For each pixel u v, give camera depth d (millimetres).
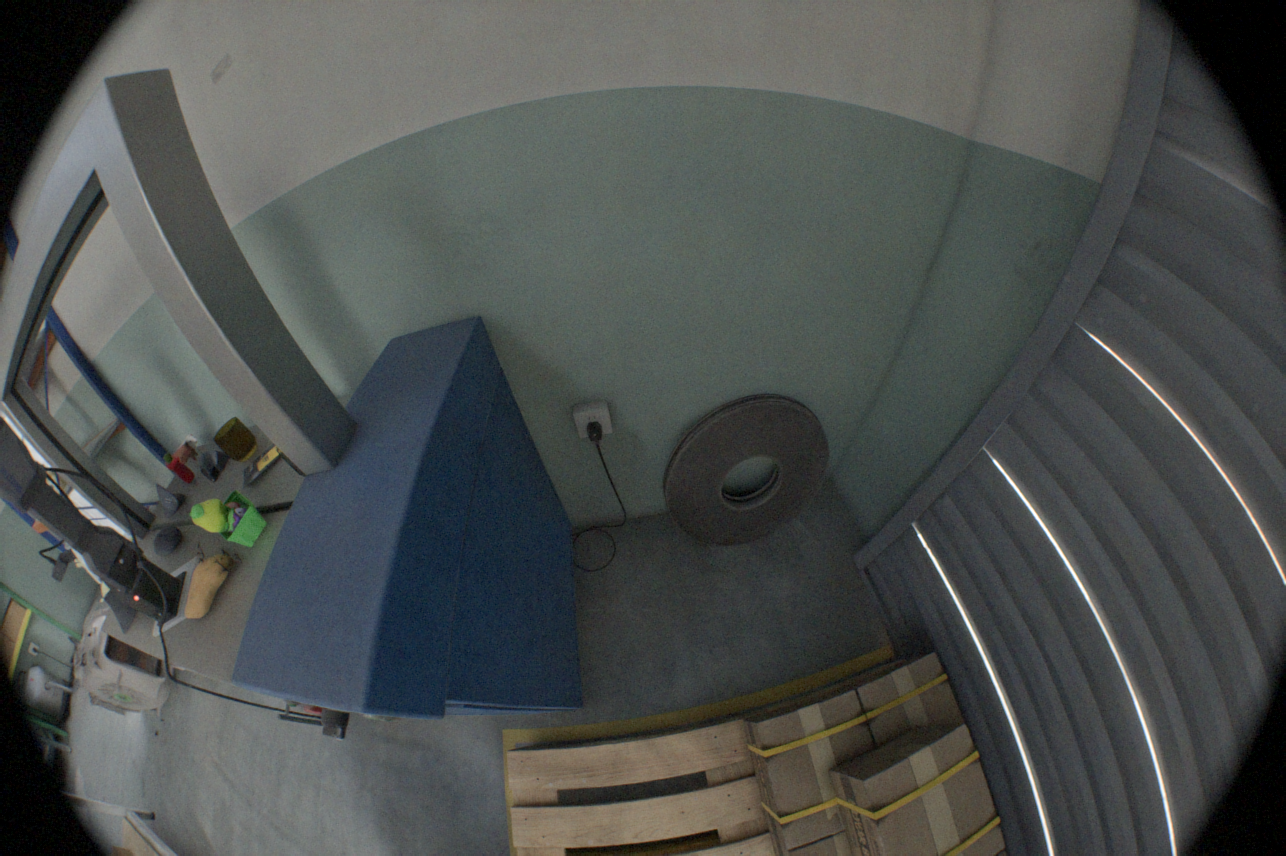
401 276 511
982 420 532
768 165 476
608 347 710
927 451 781
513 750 656
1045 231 343
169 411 507
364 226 430
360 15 196
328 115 286
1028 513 451
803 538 1142
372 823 545
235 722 637
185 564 325
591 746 665
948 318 636
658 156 453
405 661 233
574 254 555
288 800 513
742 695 830
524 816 546
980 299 536
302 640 200
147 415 478
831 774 463
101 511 256
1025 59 207
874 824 314
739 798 560
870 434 1018
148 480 630
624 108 393
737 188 503
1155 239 143
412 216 444
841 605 966
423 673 251
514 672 442
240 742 591
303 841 432
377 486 312
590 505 1147
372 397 426
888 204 530
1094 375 299
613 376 769
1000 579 514
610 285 609
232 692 714
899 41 295
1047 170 289
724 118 415
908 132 419
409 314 567
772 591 1029
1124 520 257
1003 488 508
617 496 1045
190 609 249
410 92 308
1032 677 392
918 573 768
